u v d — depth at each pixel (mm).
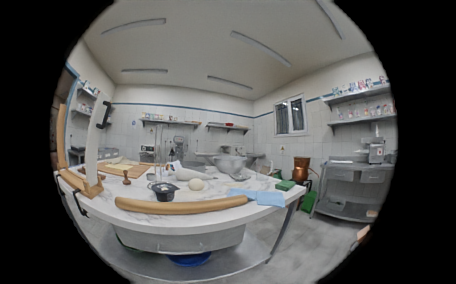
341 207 605
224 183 626
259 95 3061
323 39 600
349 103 834
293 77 1859
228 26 918
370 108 386
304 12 342
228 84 2449
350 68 605
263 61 1590
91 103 975
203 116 2856
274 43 1105
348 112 878
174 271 223
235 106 3255
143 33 751
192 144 2702
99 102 185
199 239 235
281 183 519
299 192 425
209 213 305
